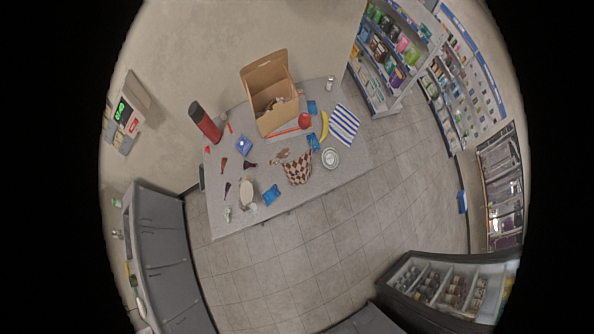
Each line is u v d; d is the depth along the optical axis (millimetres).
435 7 971
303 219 1325
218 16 265
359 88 1783
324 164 663
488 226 943
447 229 1556
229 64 479
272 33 466
